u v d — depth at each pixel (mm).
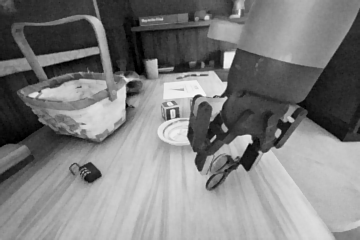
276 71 126
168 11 1299
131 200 221
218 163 271
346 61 1010
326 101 1163
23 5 424
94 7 743
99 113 313
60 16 548
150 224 190
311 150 1028
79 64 649
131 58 1271
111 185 246
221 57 1323
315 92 1260
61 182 258
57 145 353
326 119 1199
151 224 190
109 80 303
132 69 1286
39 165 298
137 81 608
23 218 209
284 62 121
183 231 181
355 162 916
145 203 215
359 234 607
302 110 185
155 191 231
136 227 189
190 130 187
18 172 286
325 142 1087
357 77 948
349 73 994
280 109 176
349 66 993
